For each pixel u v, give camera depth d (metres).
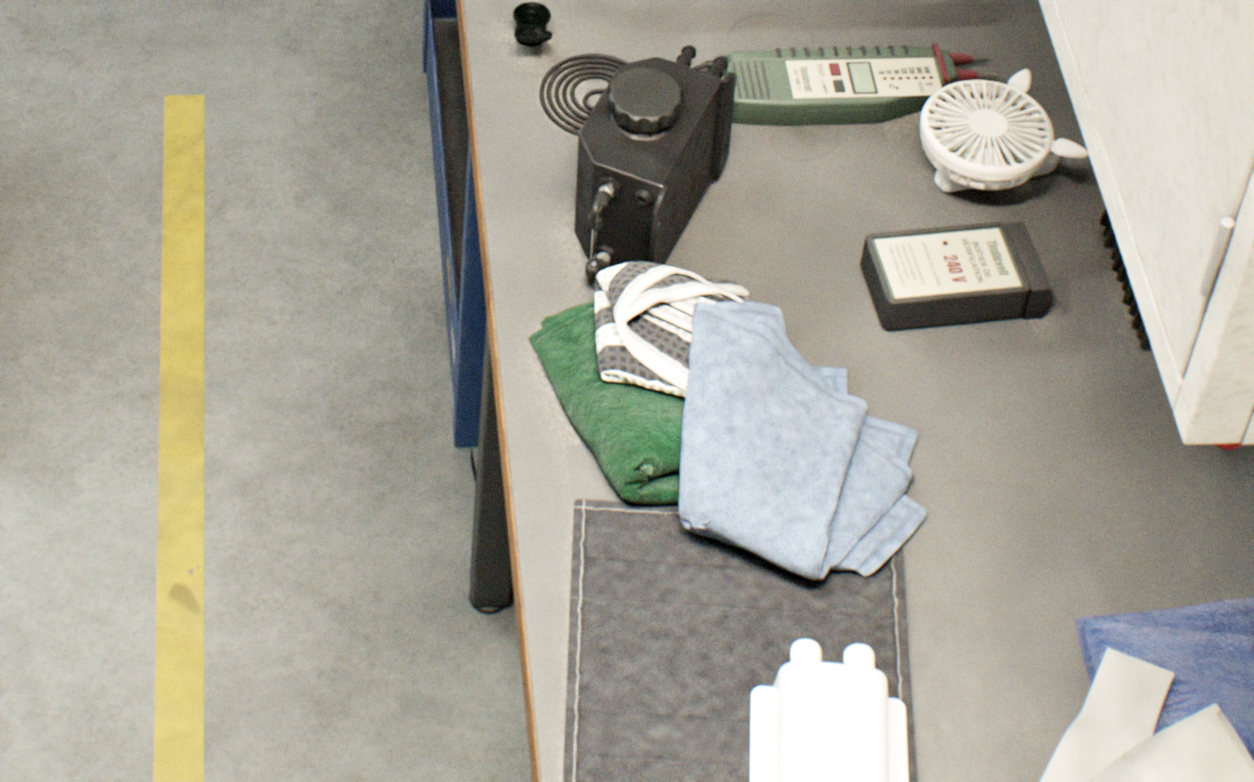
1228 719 1.845
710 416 1.978
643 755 1.841
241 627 2.912
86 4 3.610
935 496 2.016
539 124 2.281
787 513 1.944
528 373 2.084
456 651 2.902
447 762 2.803
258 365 3.175
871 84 2.294
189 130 3.449
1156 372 2.113
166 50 3.553
